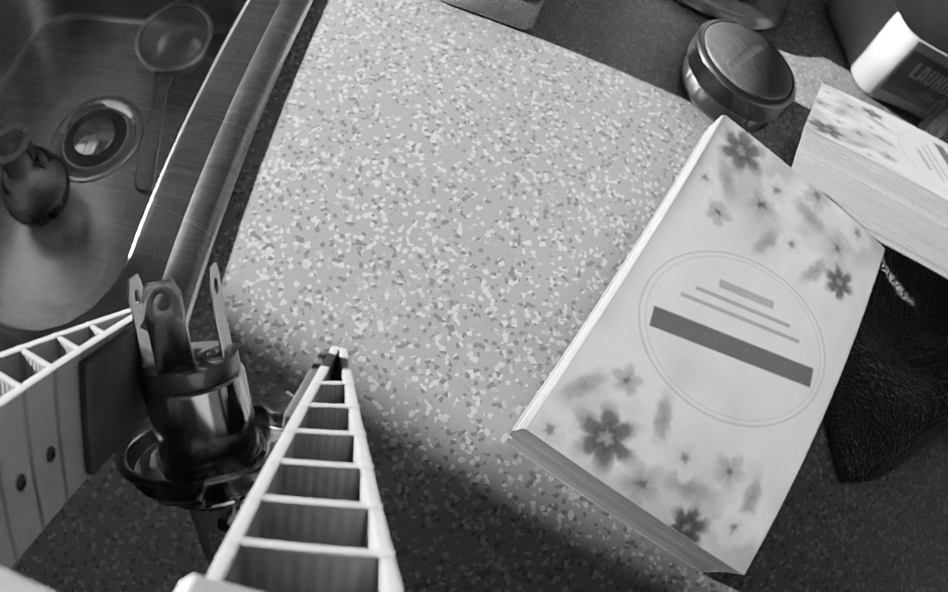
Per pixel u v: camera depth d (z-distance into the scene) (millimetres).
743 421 245
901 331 338
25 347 90
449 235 307
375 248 296
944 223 270
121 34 523
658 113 370
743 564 226
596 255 319
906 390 299
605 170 342
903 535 289
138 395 119
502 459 268
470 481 262
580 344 248
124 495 227
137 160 474
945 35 474
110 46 514
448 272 299
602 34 390
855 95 435
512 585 246
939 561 286
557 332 298
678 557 261
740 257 269
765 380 252
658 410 242
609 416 239
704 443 240
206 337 262
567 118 352
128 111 489
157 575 217
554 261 313
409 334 283
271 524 72
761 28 430
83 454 99
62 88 486
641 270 261
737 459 240
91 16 524
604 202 333
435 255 301
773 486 238
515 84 355
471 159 327
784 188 285
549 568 252
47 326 403
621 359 247
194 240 275
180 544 225
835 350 261
